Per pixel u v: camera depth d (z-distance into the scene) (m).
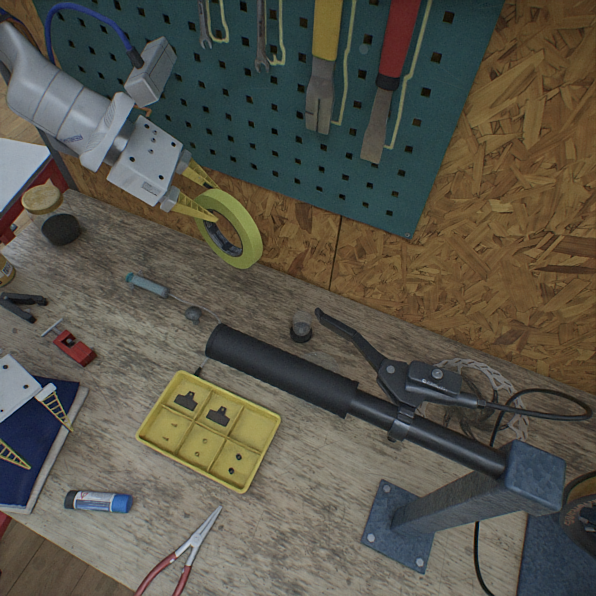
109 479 0.681
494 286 0.684
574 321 0.670
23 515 0.650
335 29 0.433
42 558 1.377
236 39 0.523
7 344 0.801
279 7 0.471
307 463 0.705
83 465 0.691
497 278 0.668
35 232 0.949
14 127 2.528
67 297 0.861
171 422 0.731
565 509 0.460
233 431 0.727
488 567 0.634
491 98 0.467
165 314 0.848
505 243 0.610
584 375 0.760
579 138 0.461
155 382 0.771
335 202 0.666
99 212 0.988
